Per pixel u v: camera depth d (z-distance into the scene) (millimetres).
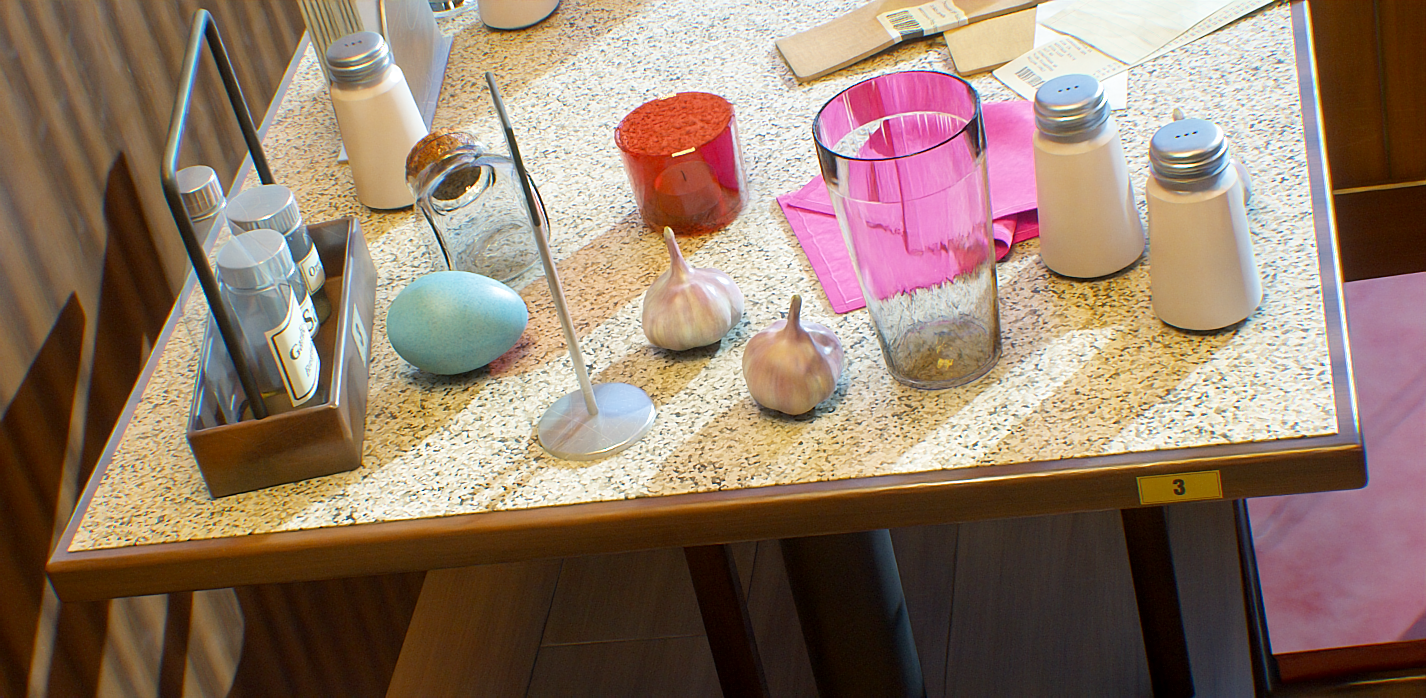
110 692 1924
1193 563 2361
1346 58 2514
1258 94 1574
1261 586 1639
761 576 2472
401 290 1602
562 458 1428
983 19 1712
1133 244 1449
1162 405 1355
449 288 1483
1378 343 1809
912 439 1376
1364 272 2637
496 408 1480
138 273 2029
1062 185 1424
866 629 1835
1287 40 1616
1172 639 2187
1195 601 2321
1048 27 1683
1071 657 2296
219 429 1441
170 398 1559
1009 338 1430
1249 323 1395
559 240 1610
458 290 1483
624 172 1659
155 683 1994
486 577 2560
